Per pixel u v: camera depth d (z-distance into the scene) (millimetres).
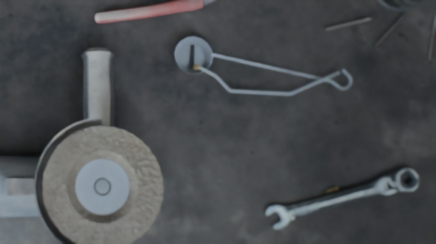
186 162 621
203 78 642
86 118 595
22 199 554
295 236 603
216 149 624
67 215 520
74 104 635
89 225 517
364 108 635
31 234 603
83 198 530
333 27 652
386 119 632
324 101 636
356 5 663
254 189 614
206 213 609
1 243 601
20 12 658
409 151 624
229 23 657
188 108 634
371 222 607
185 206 610
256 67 645
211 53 633
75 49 649
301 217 608
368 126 630
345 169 619
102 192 532
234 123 631
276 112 633
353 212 609
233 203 611
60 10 659
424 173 618
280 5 662
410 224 606
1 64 645
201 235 603
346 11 660
